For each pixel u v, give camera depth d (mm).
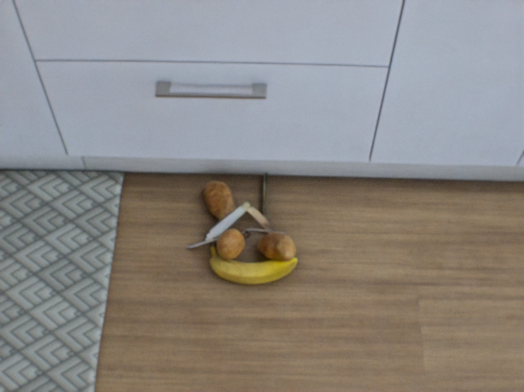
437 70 1266
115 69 1280
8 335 1464
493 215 1626
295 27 1188
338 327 1490
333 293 1527
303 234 1596
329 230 1602
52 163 1646
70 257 1552
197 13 1165
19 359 1436
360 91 1319
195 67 1274
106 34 1207
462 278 1547
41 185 1640
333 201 1639
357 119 1388
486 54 1228
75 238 1575
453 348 1469
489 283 1542
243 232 1593
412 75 1279
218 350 1462
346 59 1249
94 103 1360
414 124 1397
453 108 1353
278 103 1353
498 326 1493
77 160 1634
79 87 1322
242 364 1448
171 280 1537
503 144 1443
